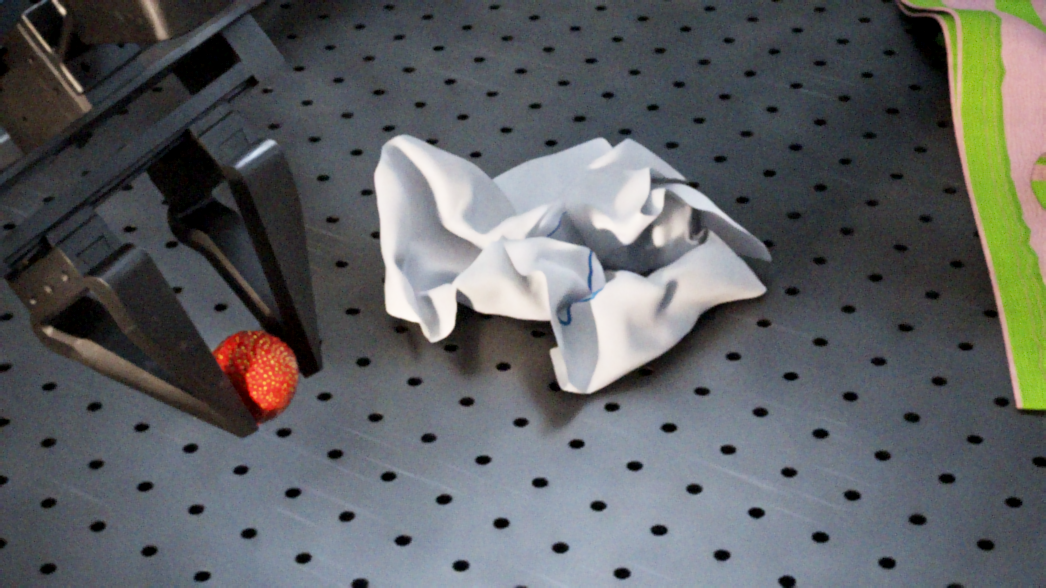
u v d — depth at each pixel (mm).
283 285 644
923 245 818
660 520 689
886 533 677
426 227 817
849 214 841
